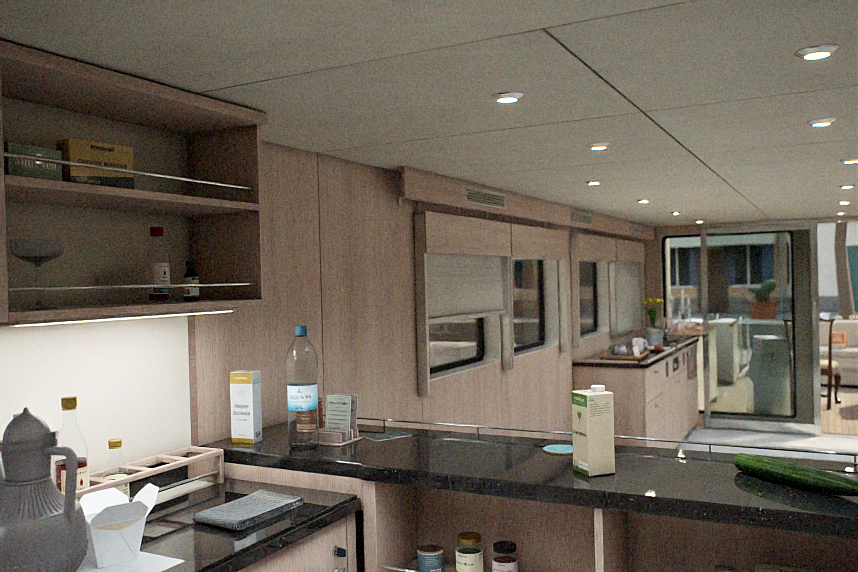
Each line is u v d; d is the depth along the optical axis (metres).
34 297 1.725
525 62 1.629
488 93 1.893
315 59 1.568
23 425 1.253
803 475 1.574
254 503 1.807
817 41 1.533
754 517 1.473
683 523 1.755
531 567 1.932
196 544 1.577
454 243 3.539
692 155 2.973
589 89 1.879
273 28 1.372
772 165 3.306
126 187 1.793
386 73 1.688
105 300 1.893
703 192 4.338
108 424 1.899
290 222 2.569
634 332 6.989
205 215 2.115
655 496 1.564
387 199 3.135
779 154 3.001
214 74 1.661
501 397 4.170
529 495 1.689
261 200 2.034
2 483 1.295
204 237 2.118
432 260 3.444
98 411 1.874
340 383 2.812
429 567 1.909
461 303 3.695
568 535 1.885
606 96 1.957
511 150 2.746
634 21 1.384
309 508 1.810
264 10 1.281
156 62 1.561
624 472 1.759
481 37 1.453
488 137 2.483
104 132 1.900
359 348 2.929
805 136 2.613
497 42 1.486
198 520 1.706
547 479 1.715
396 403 3.169
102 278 1.887
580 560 1.872
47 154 1.609
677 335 7.443
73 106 1.774
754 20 1.395
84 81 1.562
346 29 1.387
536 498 1.682
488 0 1.261
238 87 1.775
